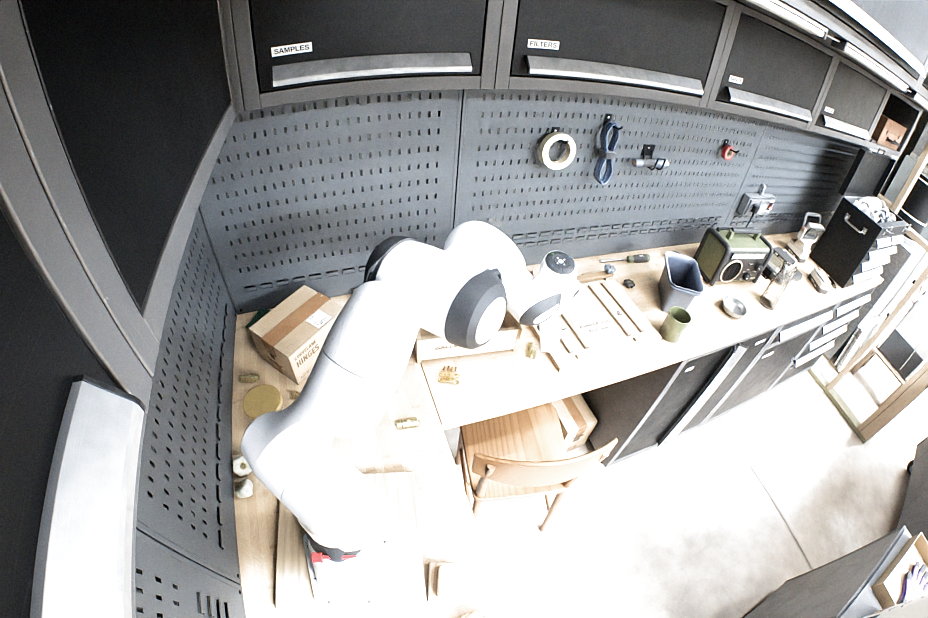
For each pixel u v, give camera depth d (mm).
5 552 84
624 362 1208
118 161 230
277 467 511
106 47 195
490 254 606
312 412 493
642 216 1505
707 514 1757
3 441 101
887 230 1374
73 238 172
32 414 123
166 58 313
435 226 1261
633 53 821
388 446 977
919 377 1595
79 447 141
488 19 696
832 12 494
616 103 1122
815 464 1924
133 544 173
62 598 95
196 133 425
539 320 929
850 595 740
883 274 1997
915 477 1553
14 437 108
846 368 2136
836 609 730
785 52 893
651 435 1794
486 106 1029
